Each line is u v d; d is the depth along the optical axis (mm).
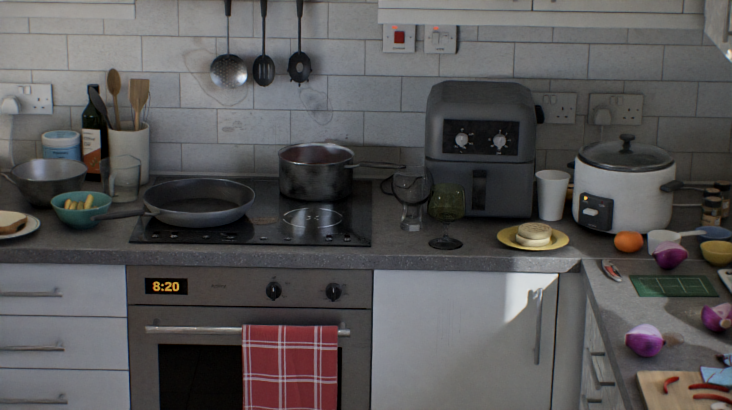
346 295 3934
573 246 3951
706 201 4010
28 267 3919
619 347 3371
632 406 3104
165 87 4373
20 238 3944
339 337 3972
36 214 4115
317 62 4346
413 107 4385
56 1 3981
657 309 3573
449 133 4020
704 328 3475
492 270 3887
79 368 4008
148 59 4348
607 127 4398
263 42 4293
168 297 3941
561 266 3882
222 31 4320
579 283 3917
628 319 3516
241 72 4330
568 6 3972
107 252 3882
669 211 4044
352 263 3885
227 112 4395
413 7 3977
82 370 4010
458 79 4357
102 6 3988
